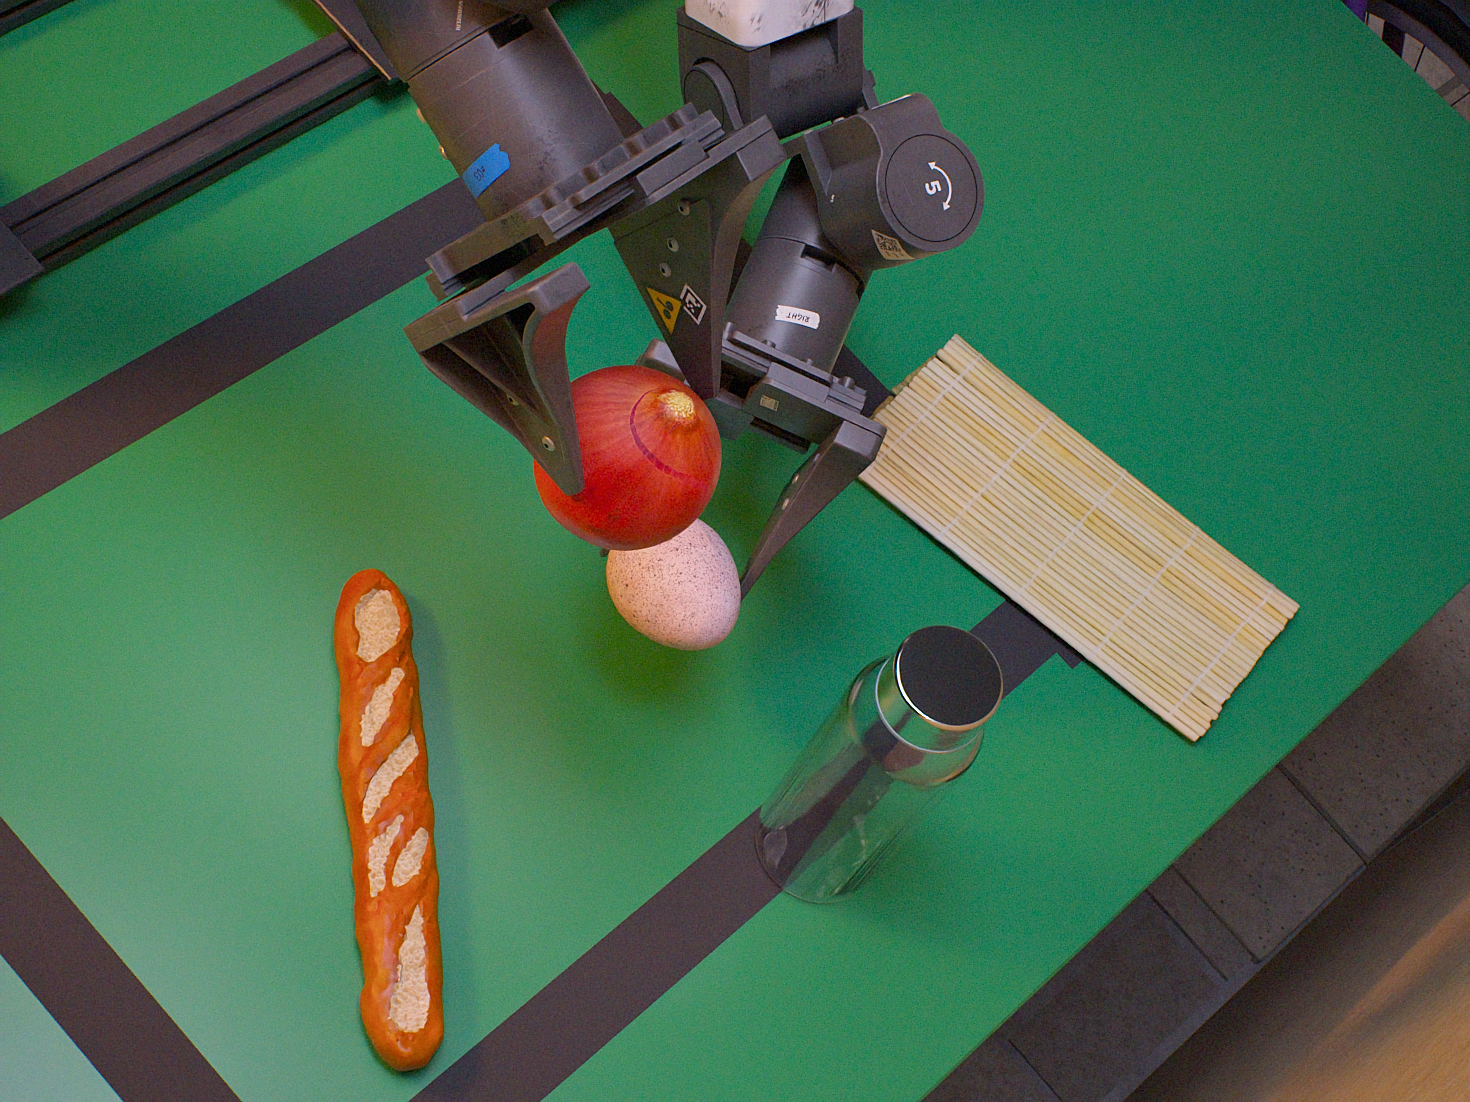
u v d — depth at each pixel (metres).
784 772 1.234
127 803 1.136
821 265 1.150
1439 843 1.881
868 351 1.369
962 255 1.419
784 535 1.148
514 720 1.208
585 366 1.315
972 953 1.215
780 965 1.185
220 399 1.247
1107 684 1.309
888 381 1.363
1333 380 1.450
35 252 1.227
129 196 1.254
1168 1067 2.014
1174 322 1.438
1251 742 1.316
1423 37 2.118
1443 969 1.233
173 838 1.135
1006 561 1.318
